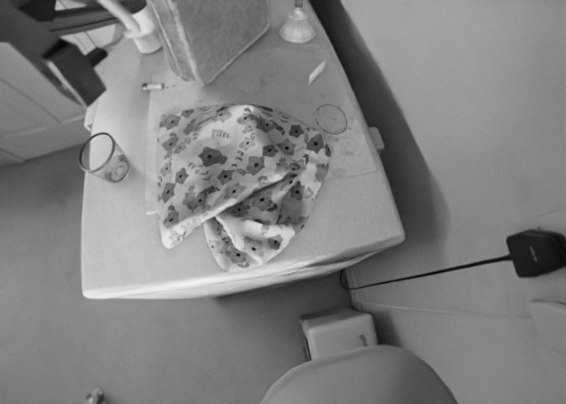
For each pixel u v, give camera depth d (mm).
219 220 375
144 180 419
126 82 495
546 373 255
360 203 406
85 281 364
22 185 1347
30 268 1181
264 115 425
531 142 232
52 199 1315
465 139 340
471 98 305
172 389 1016
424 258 524
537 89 215
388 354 309
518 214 265
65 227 1260
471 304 374
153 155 431
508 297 292
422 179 487
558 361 242
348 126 446
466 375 391
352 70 699
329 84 477
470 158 338
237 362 1070
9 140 1224
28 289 1144
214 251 372
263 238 359
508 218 282
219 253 370
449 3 290
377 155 435
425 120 432
